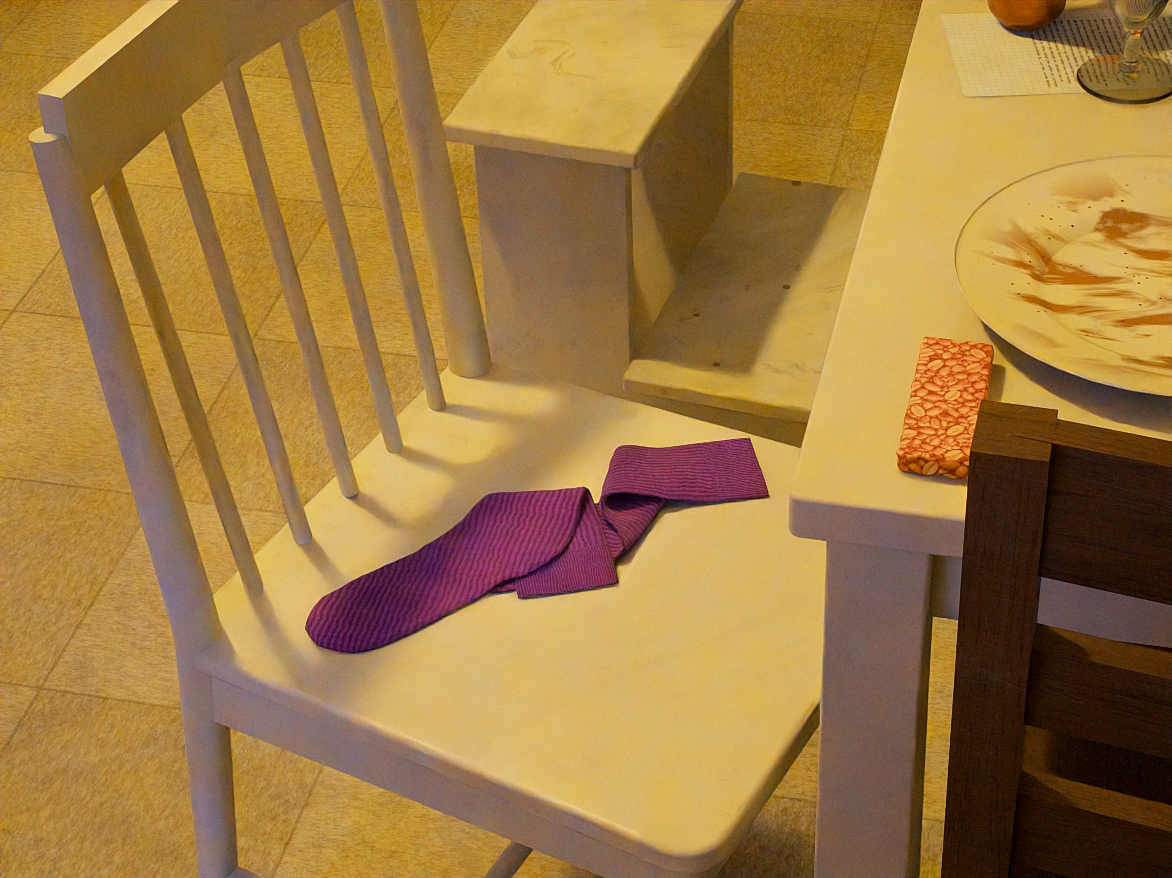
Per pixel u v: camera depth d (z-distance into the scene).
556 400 1.905
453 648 1.673
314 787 2.203
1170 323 1.440
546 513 1.770
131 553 2.484
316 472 2.584
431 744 1.597
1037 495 1.041
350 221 2.995
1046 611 1.383
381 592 1.717
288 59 1.686
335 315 2.827
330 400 1.770
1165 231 1.523
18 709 2.300
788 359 2.294
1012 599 1.088
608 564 1.729
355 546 1.766
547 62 2.265
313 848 2.142
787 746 1.587
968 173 1.597
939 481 1.333
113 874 2.125
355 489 1.812
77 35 3.422
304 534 1.766
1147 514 1.037
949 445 1.335
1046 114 1.657
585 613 1.698
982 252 1.486
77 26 3.445
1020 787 1.204
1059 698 1.137
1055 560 1.070
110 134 1.514
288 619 1.703
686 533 1.766
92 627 2.392
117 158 1.527
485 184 2.235
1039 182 1.546
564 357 2.326
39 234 2.993
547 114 2.185
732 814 1.537
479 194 2.244
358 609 1.703
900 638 1.395
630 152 2.128
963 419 1.354
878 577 1.371
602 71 2.248
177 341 1.614
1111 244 1.512
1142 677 1.111
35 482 2.586
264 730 1.702
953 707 1.149
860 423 1.378
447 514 1.793
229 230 2.987
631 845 1.530
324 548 1.766
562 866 2.115
